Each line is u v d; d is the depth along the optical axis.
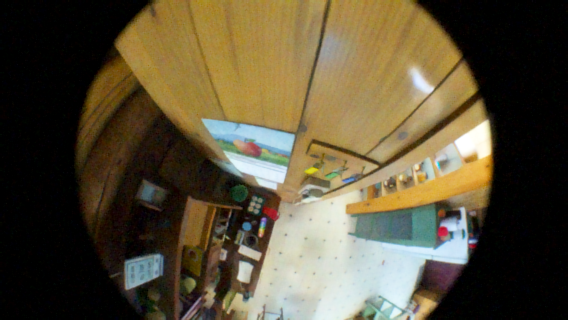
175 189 0.286
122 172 0.116
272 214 0.970
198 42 0.072
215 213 0.540
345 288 1.024
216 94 0.180
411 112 0.090
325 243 1.480
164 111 0.242
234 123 0.253
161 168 0.316
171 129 0.324
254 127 0.253
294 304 0.913
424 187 0.428
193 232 0.415
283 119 0.215
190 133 0.368
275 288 1.083
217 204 0.518
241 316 0.666
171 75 0.116
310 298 0.976
